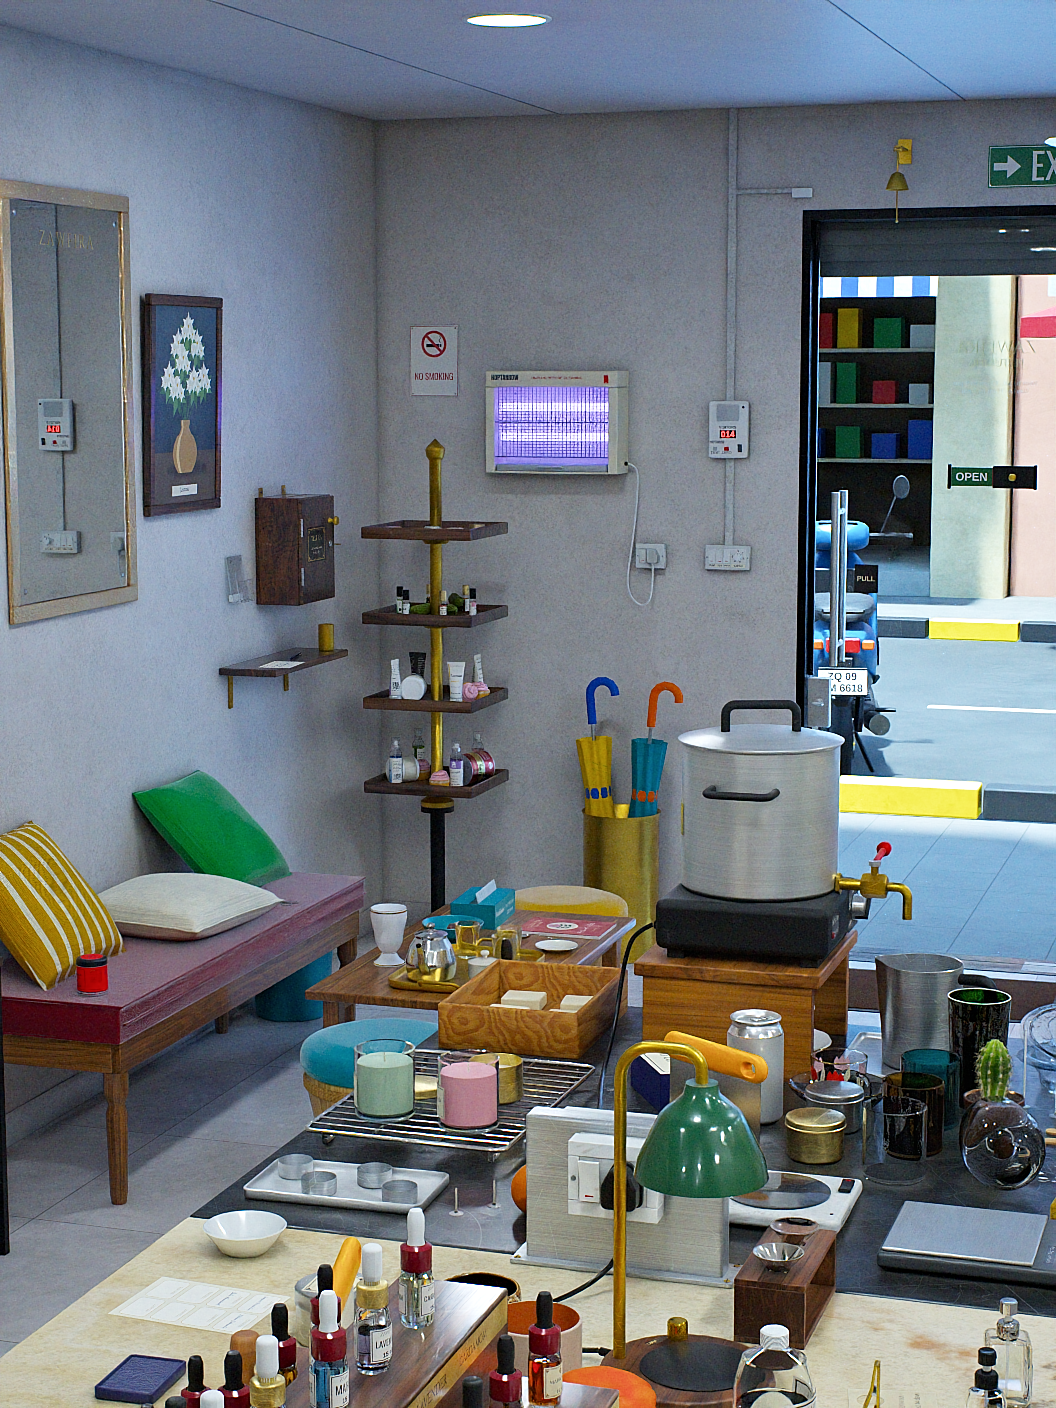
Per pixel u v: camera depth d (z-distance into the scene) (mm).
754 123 7197
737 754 2994
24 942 5318
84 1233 5091
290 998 6710
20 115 5522
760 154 7204
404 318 7614
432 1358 1750
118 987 5325
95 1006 5184
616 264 7382
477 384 7569
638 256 7358
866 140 7103
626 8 5192
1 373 5490
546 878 7714
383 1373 1724
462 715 7729
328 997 5285
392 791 7153
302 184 7045
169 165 6237
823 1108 2740
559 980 3354
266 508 6810
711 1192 2027
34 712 5695
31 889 5386
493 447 7448
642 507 7457
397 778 7206
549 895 6294
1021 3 5126
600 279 7404
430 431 7637
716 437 7316
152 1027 5338
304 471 7146
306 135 7058
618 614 7526
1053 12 5258
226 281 6588
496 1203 2570
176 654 6393
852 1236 2474
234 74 6363
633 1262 2373
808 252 7199
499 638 7656
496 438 7461
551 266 7446
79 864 5935
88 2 5099
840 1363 2159
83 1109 5940
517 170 7439
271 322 6879
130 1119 5860
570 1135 2376
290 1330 2234
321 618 7314
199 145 6397
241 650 6779
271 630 6968
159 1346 2198
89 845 5980
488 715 7702
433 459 7136
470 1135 2799
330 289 7275
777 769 2990
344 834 7561
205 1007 5593
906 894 3047
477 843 7771
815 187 7167
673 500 7424
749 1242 2457
